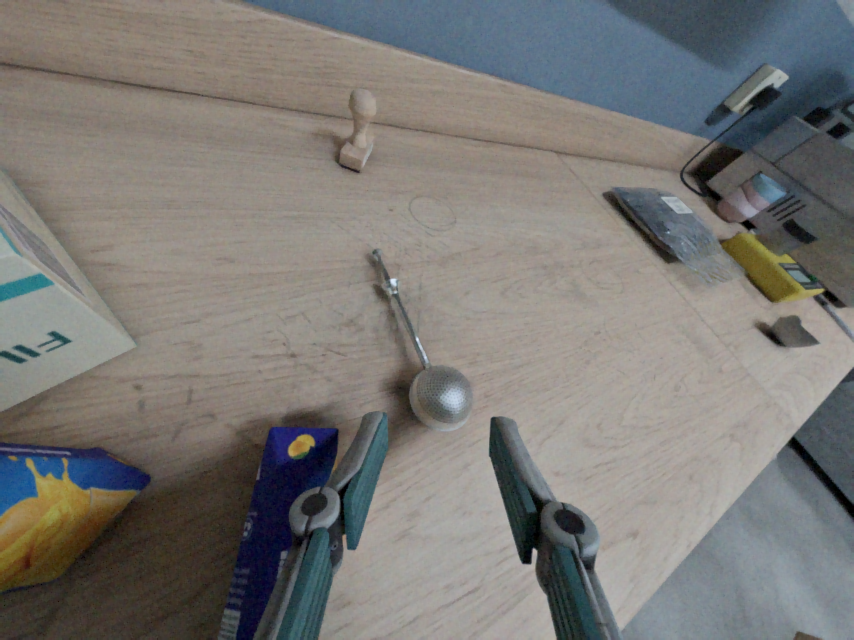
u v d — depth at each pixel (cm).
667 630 98.3
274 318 21.7
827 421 156.0
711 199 79.5
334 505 9.5
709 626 103.4
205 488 15.5
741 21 50.3
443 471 19.8
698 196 76.9
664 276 46.1
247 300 21.7
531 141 54.8
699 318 42.4
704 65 56.0
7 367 13.1
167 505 14.7
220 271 22.3
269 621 7.0
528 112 49.1
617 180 62.8
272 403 18.6
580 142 59.6
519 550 9.9
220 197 26.0
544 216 43.6
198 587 13.6
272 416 18.2
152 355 17.9
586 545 8.2
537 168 52.3
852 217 61.1
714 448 29.3
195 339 19.2
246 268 23.1
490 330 28.0
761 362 41.4
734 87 64.2
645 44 47.9
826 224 64.1
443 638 15.4
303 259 25.3
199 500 15.2
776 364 42.5
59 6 24.3
